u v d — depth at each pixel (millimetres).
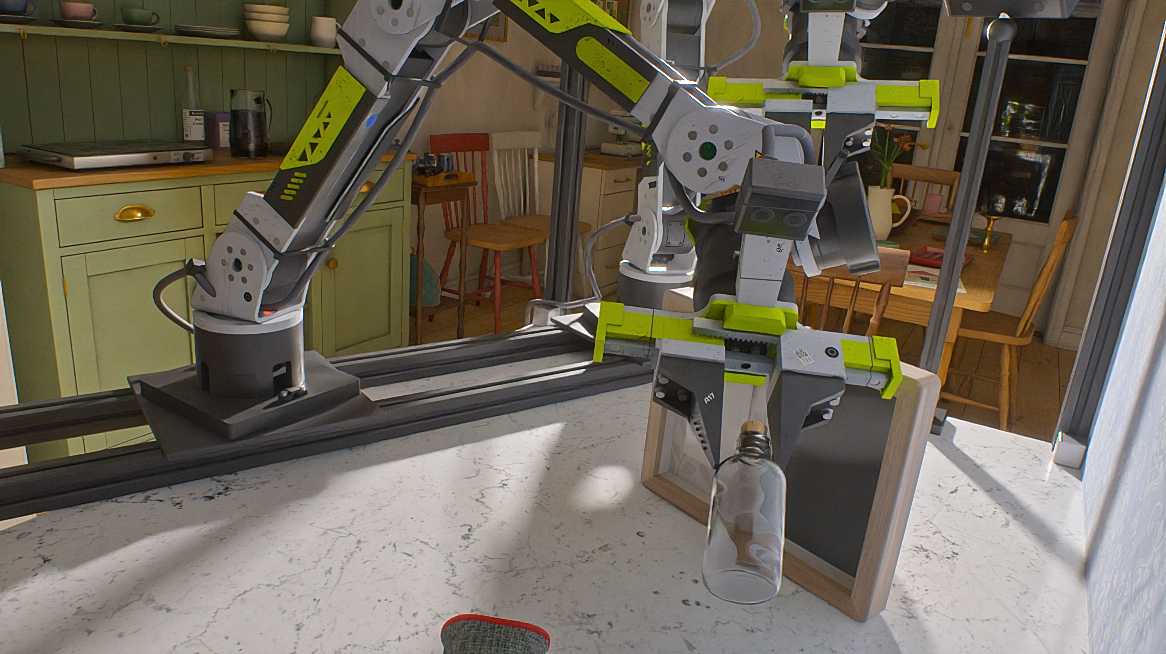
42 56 2230
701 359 464
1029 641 543
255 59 2851
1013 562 640
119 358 2203
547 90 610
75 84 2329
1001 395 2922
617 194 4504
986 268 2499
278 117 2997
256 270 659
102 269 2095
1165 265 628
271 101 2953
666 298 659
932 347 882
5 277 2082
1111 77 4032
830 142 626
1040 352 4310
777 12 4797
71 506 600
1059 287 4372
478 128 4127
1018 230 4626
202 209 2319
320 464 701
